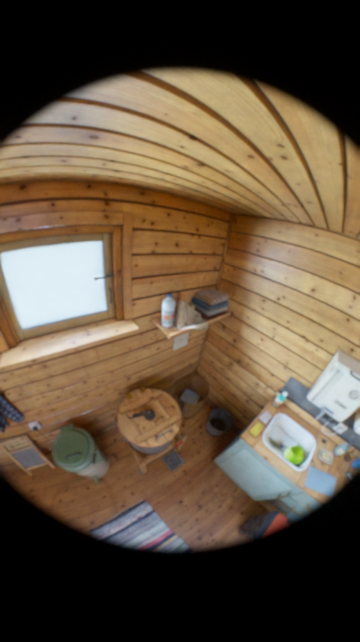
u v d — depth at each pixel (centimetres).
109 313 96.0
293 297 92.8
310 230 73.6
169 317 102.1
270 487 67.1
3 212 36.7
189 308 111.0
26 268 57.3
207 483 104.3
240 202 74.6
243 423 148.4
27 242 51.9
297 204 47.9
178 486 101.1
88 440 87.8
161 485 100.7
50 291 69.6
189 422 165.0
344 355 66.0
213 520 70.9
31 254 56.4
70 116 12.4
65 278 72.2
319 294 78.5
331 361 72.6
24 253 54.0
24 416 75.0
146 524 65.4
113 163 36.6
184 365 174.3
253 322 122.2
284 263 94.1
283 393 99.0
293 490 52.3
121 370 117.4
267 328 113.0
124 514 70.6
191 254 109.7
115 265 80.3
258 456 75.5
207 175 43.6
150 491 94.3
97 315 91.3
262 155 24.2
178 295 119.3
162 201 78.3
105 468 98.2
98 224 68.0
